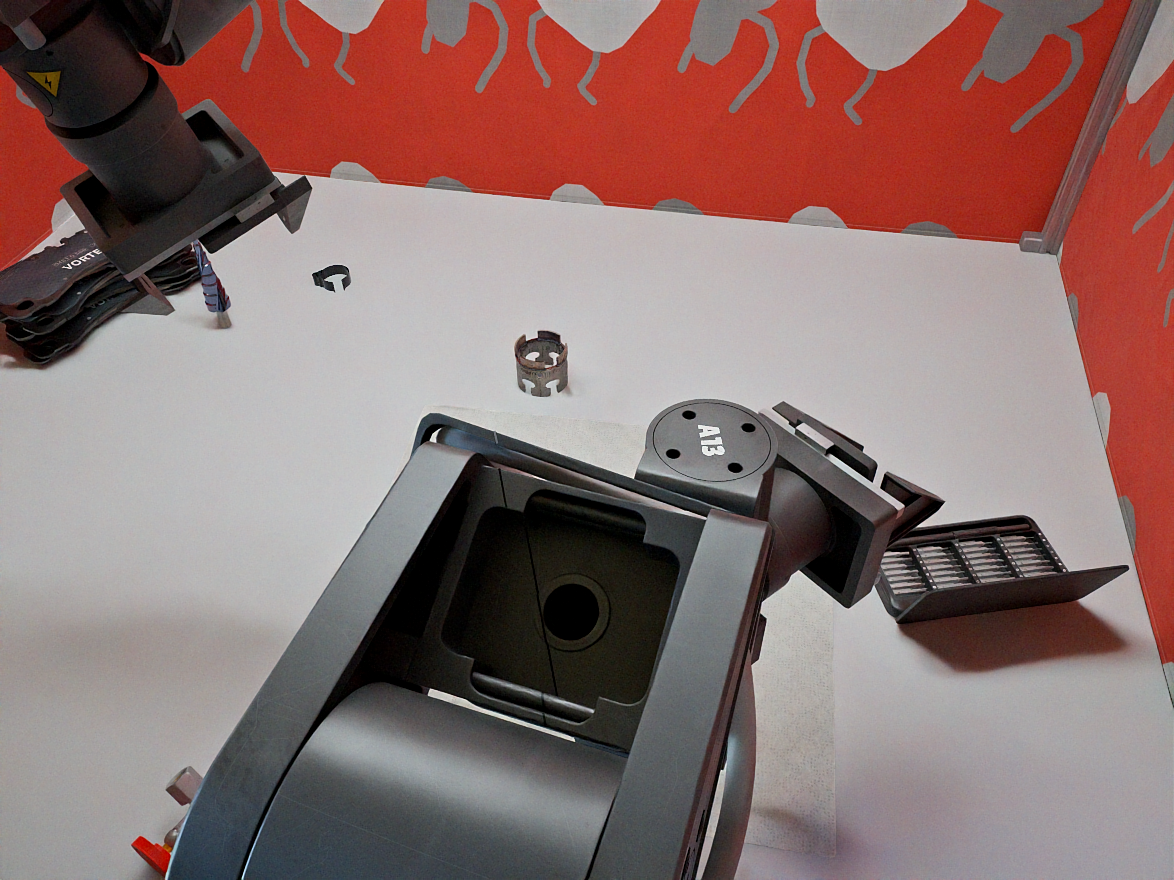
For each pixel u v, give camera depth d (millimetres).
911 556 754
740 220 1149
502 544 236
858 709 665
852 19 970
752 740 233
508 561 235
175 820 616
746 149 1090
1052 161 1026
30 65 431
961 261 1074
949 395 907
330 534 791
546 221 1155
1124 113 934
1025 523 776
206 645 713
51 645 716
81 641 718
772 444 418
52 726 667
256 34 1126
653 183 1145
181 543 787
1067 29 936
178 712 673
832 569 532
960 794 620
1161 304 779
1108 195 942
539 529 236
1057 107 987
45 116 464
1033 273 1054
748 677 236
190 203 509
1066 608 726
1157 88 861
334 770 166
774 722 658
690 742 168
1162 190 813
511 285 1056
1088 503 803
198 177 511
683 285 1050
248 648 711
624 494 241
